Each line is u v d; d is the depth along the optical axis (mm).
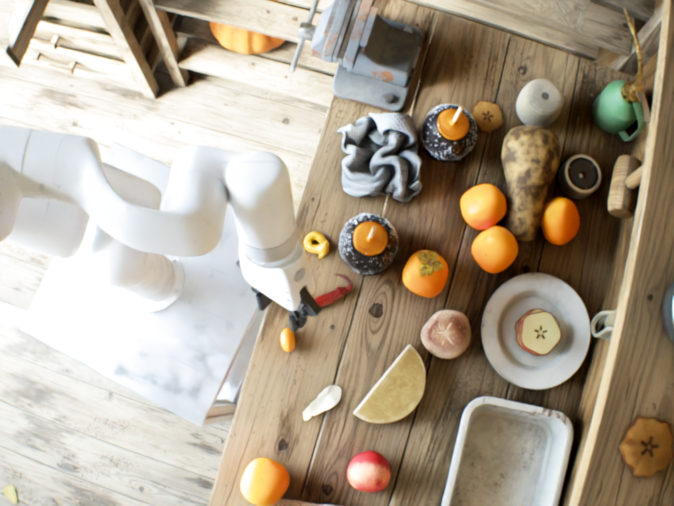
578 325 1185
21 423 1992
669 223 698
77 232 1039
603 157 1258
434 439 1163
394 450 1157
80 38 1852
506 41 1294
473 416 1165
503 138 1259
